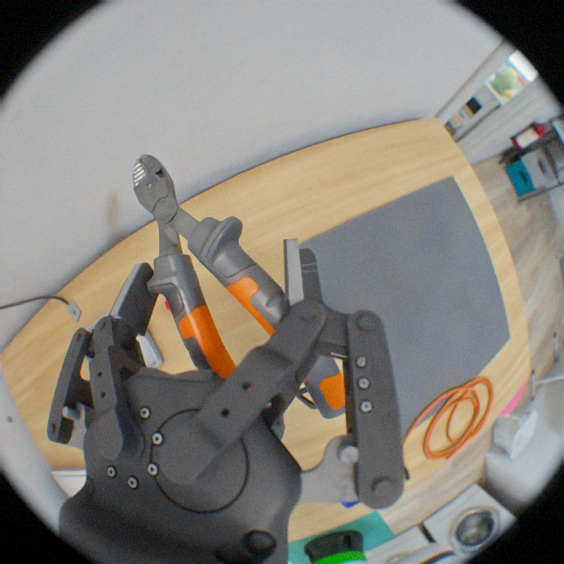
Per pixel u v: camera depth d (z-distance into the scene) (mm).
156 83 113
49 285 259
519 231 1123
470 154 923
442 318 281
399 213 285
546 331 1100
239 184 284
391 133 297
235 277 100
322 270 278
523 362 288
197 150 222
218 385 63
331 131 301
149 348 253
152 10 51
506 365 286
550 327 1105
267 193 284
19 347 255
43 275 227
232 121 203
